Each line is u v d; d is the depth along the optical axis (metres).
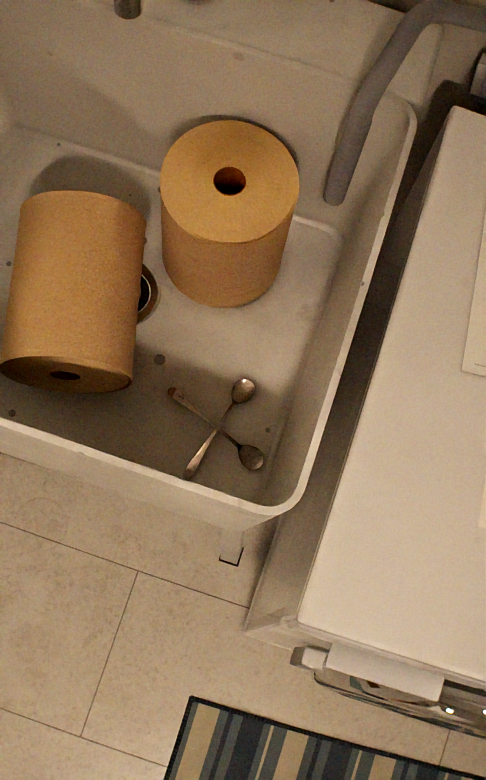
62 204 1.157
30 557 1.749
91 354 1.121
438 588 0.927
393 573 0.929
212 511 1.061
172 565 1.760
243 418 1.266
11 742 1.668
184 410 1.264
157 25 1.049
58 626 1.722
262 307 1.303
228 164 1.128
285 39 1.052
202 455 1.241
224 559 1.741
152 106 1.200
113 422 1.255
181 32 1.048
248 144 1.135
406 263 1.010
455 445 0.962
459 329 0.992
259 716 1.700
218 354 1.285
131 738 1.682
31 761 1.662
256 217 1.113
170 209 1.110
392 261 1.181
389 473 0.952
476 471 0.957
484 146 1.045
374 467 0.953
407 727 1.712
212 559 1.766
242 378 1.279
